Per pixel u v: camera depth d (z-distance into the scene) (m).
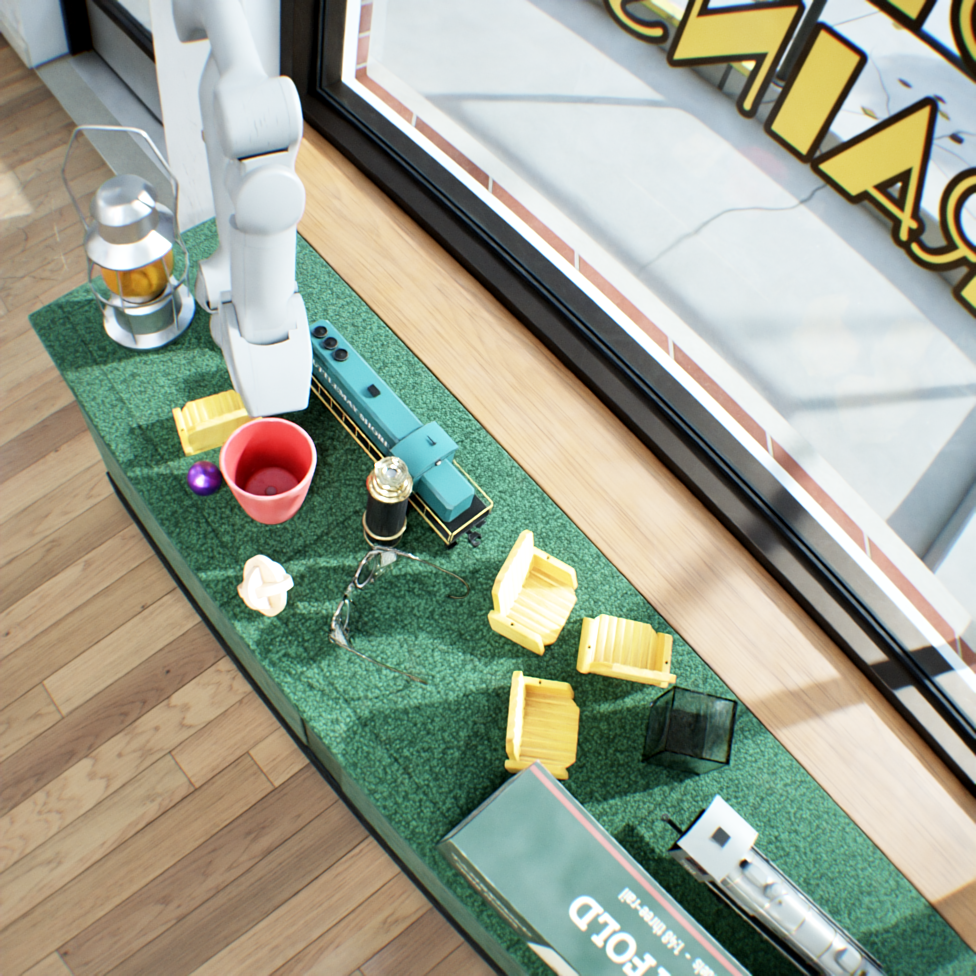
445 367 1.120
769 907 0.764
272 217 0.702
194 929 1.189
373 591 0.948
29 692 1.320
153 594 1.461
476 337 1.154
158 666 1.399
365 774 0.844
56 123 2.019
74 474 1.542
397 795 0.840
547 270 1.217
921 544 1.838
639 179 2.279
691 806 0.887
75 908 1.158
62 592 1.424
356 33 1.353
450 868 0.811
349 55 1.387
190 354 1.057
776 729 0.950
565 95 2.426
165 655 1.411
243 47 0.660
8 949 1.091
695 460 1.097
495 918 0.791
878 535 1.155
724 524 1.078
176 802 1.289
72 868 1.190
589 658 0.919
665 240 2.168
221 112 0.625
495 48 2.497
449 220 1.233
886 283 2.285
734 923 0.824
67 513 1.500
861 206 2.456
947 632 1.091
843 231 2.364
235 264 0.744
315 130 1.316
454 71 2.391
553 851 0.709
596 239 2.117
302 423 1.038
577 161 2.267
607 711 0.927
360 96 1.352
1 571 1.415
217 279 0.964
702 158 2.394
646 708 0.937
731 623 1.010
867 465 1.922
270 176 0.676
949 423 2.055
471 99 2.330
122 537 1.502
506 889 0.684
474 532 0.981
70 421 1.596
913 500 1.898
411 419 0.966
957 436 2.038
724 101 2.594
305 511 0.981
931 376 2.129
